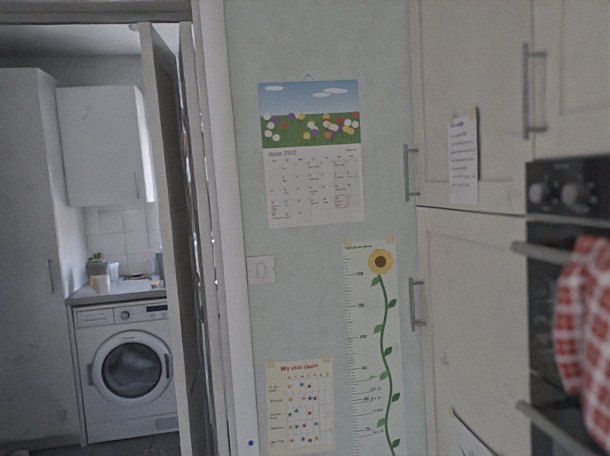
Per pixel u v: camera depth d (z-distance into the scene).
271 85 1.477
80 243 3.372
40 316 2.960
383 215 1.577
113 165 3.195
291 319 1.562
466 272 1.297
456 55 1.258
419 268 1.589
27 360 2.973
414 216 1.594
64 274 2.996
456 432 1.426
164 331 3.103
